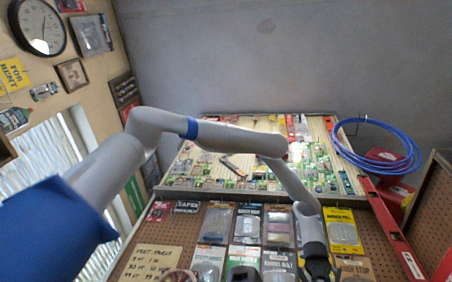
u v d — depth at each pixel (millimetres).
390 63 1994
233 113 2457
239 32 2055
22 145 1495
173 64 2291
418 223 1007
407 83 2052
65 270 311
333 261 1068
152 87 2451
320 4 1860
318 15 1900
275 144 784
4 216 302
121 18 2149
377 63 2009
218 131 685
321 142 1876
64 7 1591
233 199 1407
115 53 2128
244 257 1100
